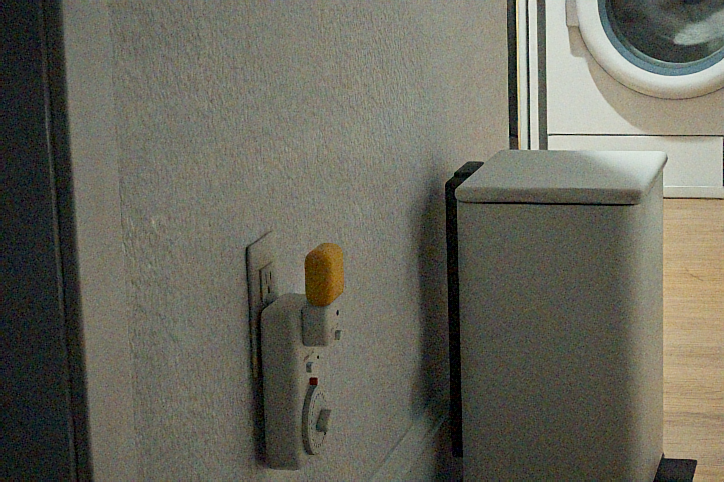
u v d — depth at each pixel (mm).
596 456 2146
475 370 2164
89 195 1206
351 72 1872
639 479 2154
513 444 2170
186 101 1413
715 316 3142
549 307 2123
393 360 2070
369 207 1953
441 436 2257
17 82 1170
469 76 2440
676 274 3456
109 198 1239
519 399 2156
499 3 2632
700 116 4148
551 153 2326
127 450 1280
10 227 1193
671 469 2266
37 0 1155
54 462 1222
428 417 2217
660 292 2300
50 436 1218
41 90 1167
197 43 1434
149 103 1340
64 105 1171
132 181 1311
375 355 1991
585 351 2123
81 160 1193
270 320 1565
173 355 1398
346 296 1872
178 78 1396
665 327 3082
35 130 1174
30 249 1193
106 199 1234
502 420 2167
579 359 2126
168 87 1376
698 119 4151
